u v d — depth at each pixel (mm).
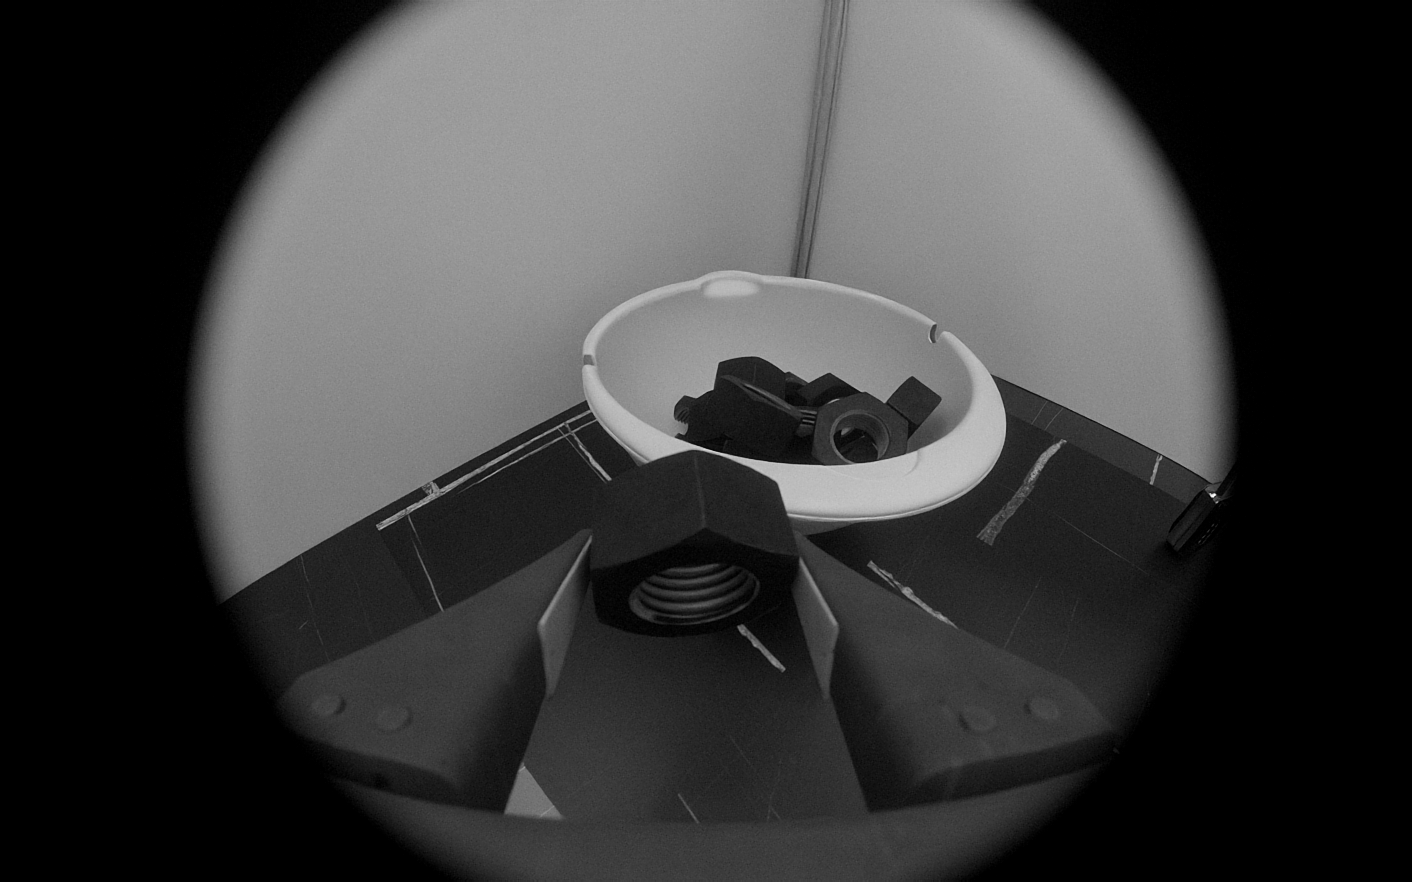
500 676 65
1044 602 301
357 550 315
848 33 457
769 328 418
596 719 242
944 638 75
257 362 238
